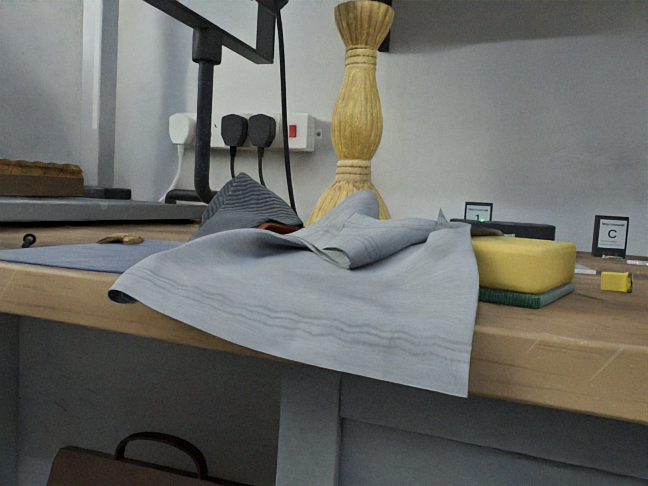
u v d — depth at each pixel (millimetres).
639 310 288
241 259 363
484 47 795
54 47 1080
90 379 1091
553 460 268
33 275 311
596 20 742
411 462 294
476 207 712
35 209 571
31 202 566
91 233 562
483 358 225
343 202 413
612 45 737
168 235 596
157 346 1029
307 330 240
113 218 682
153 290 262
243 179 534
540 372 218
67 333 1106
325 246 343
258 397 958
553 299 293
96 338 1080
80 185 761
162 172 1005
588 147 754
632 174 737
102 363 1078
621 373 207
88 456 746
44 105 1096
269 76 918
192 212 845
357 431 304
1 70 1133
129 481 715
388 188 856
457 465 285
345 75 693
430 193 834
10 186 657
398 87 842
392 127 849
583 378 212
